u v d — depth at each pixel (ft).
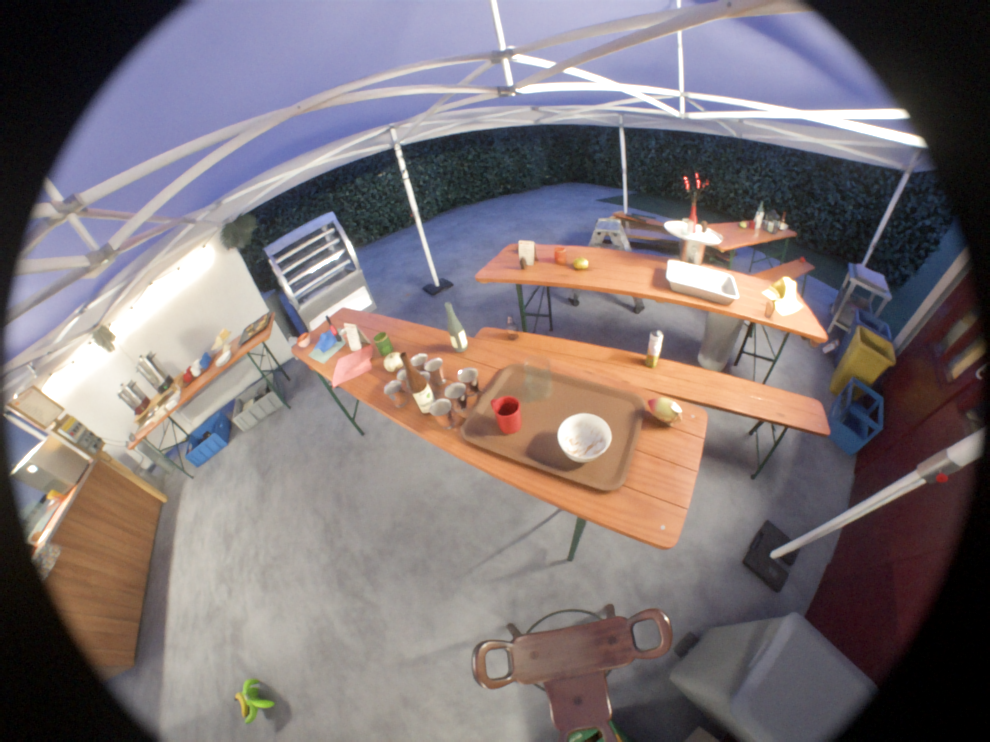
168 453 7.771
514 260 6.142
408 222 22.135
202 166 1.652
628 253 5.729
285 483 6.027
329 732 2.102
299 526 5.147
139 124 1.559
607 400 3.112
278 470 6.352
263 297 9.166
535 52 4.514
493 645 1.744
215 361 6.489
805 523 3.066
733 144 11.771
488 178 22.280
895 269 6.271
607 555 4.040
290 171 6.064
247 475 6.353
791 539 3.015
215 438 6.975
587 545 4.243
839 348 5.017
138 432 4.953
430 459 6.009
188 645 2.749
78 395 3.989
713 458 4.687
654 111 5.398
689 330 7.369
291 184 6.439
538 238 14.031
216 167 3.792
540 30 3.592
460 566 4.350
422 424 3.351
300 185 15.219
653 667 2.516
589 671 1.554
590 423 2.806
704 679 1.598
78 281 2.691
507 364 3.807
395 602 3.949
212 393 8.020
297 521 5.240
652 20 1.149
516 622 3.535
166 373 5.609
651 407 2.745
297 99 3.428
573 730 1.145
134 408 4.887
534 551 4.355
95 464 3.620
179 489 6.221
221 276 6.508
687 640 2.588
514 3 2.713
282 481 6.081
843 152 3.737
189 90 1.702
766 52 2.688
